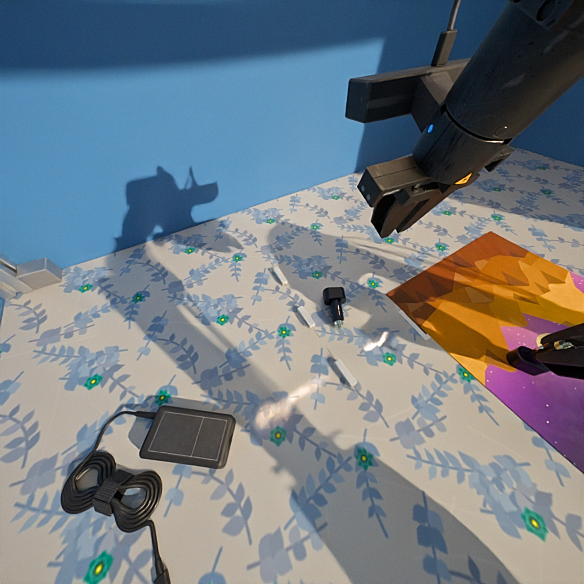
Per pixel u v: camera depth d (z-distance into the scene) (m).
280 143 0.530
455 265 0.484
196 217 0.548
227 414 0.301
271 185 0.593
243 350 0.375
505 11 0.137
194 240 0.531
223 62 0.390
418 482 0.280
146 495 0.266
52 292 0.443
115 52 0.331
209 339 0.386
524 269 0.477
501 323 0.404
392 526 0.259
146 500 0.264
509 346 0.379
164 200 0.486
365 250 0.512
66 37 0.308
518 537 0.258
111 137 0.382
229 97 0.424
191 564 0.244
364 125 0.614
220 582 0.237
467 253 0.505
